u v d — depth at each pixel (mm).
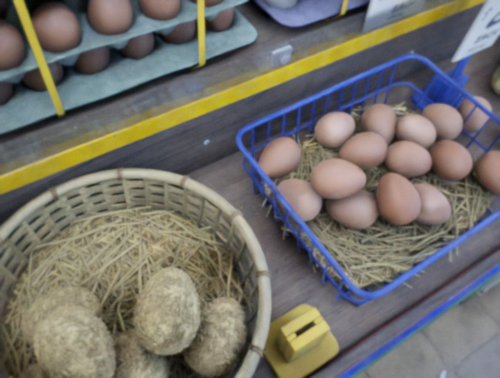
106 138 445
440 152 529
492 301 1283
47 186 452
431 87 640
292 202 478
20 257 452
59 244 474
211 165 580
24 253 454
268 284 406
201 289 451
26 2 432
